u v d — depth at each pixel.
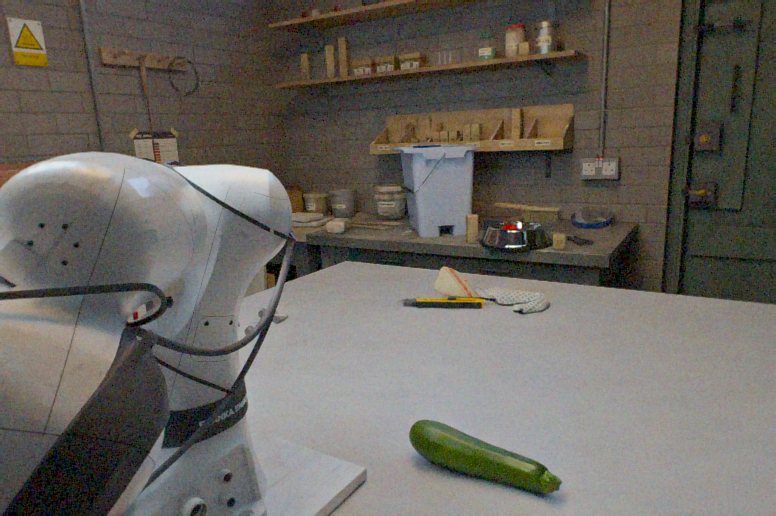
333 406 0.900
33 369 0.252
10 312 0.263
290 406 0.907
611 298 1.388
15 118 1.911
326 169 2.971
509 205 2.409
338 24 2.680
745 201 2.119
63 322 0.278
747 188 2.107
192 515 0.567
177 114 2.469
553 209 2.316
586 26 2.167
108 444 0.257
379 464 0.736
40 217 0.288
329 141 2.920
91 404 0.258
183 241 0.371
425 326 1.250
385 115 2.714
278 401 0.926
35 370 0.253
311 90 2.754
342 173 2.922
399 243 2.086
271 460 0.728
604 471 0.699
